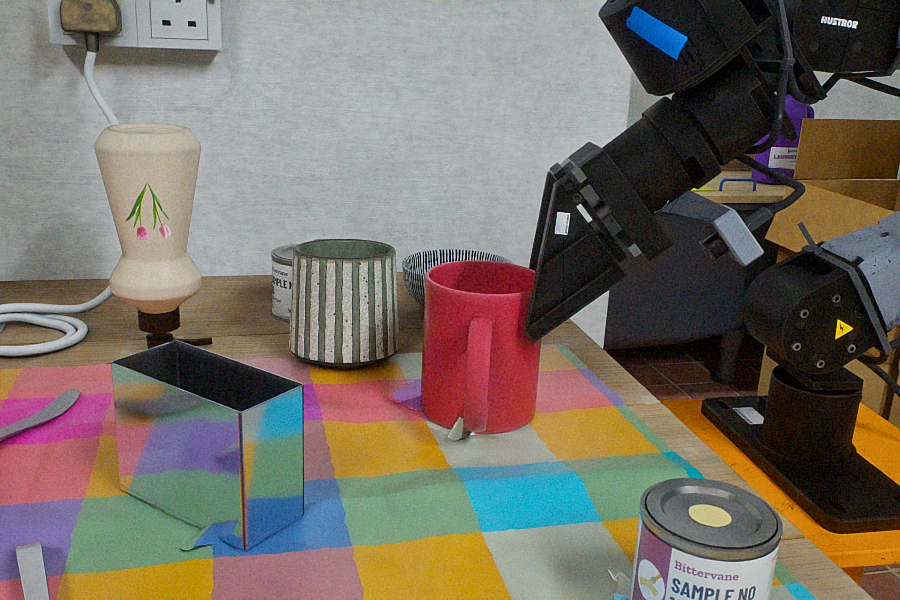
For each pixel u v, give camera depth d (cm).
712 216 57.0
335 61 88.3
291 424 46.1
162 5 79.7
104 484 51.1
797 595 44.1
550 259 55.7
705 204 56.9
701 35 52.0
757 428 67.4
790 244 220.6
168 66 84.9
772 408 64.3
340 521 48.4
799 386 63.3
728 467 56.8
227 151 88.6
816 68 54.7
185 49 84.7
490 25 90.7
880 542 56.2
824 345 60.1
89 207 87.2
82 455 54.0
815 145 226.6
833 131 226.6
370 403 62.7
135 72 84.3
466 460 55.6
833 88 261.9
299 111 89.0
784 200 57.2
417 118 92.0
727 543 37.7
